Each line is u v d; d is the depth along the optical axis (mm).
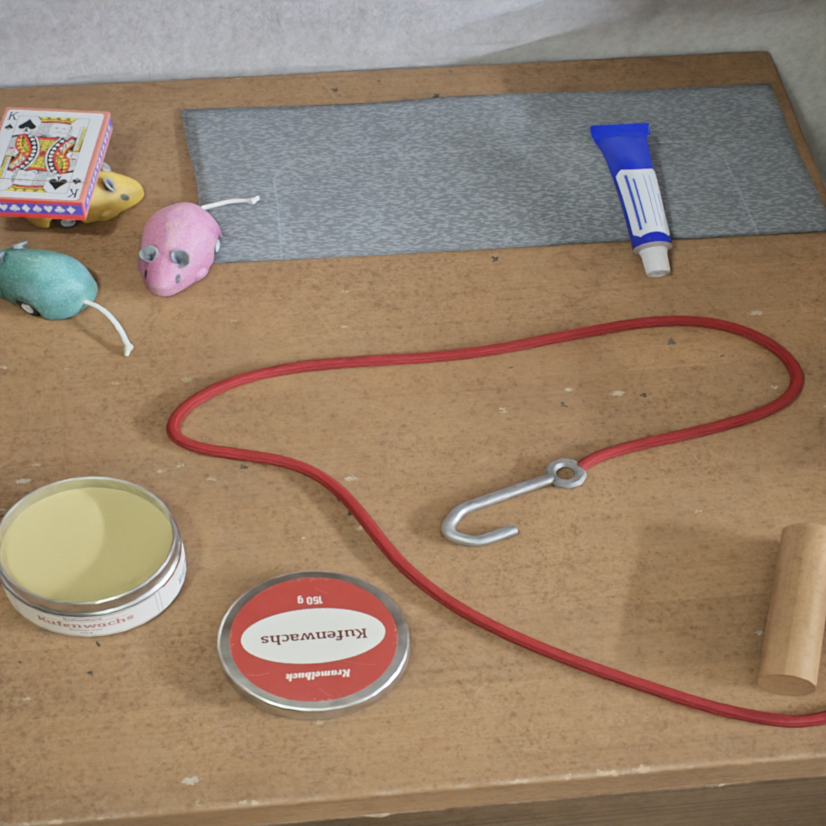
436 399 942
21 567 833
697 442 928
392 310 983
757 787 850
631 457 921
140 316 975
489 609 858
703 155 1068
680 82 1115
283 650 826
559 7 1100
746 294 998
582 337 970
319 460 914
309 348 963
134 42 1088
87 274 970
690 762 808
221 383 937
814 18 1134
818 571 849
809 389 954
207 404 936
